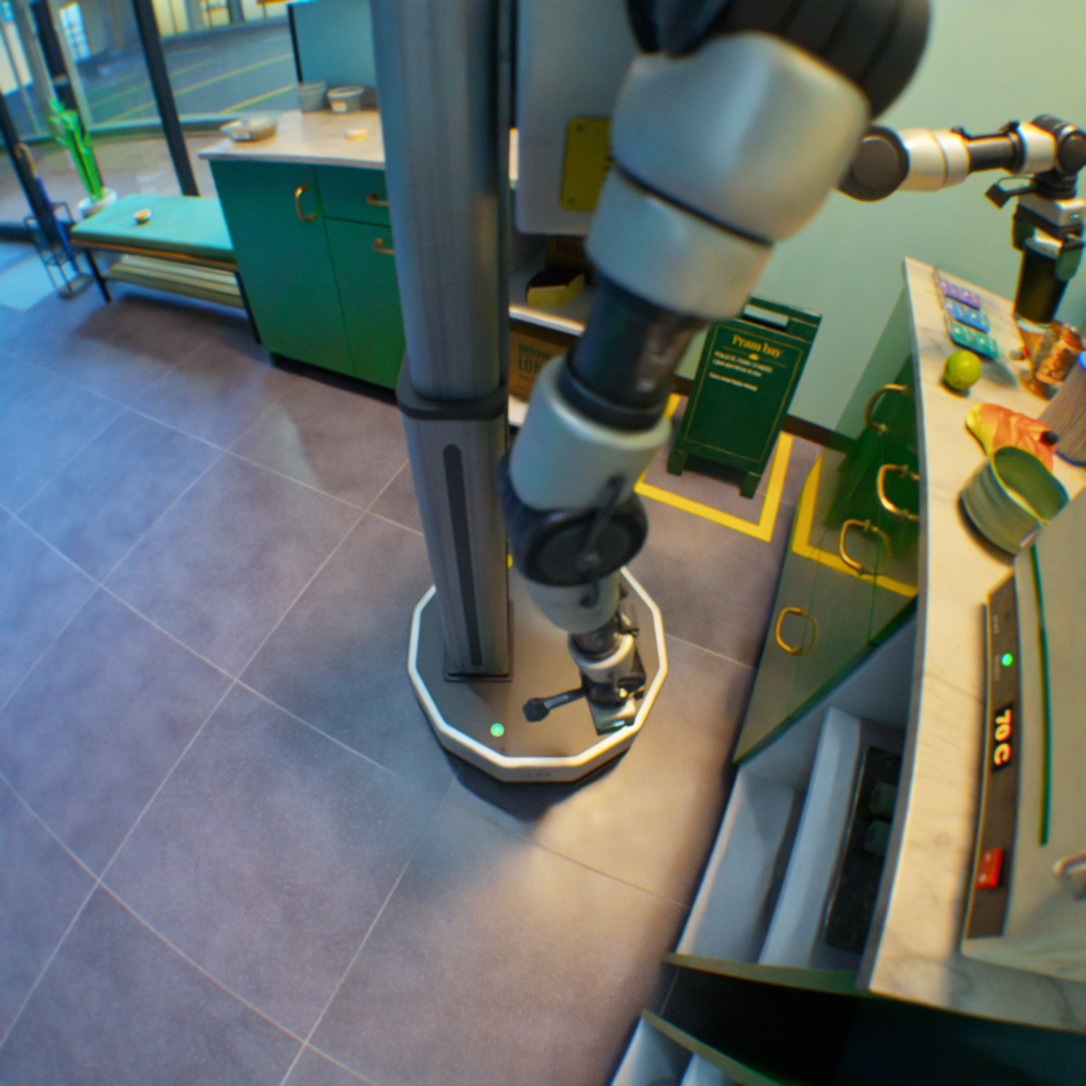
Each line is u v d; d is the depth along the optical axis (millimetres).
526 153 325
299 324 1796
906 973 315
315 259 1549
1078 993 278
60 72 1906
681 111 193
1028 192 545
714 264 239
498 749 1007
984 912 306
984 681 461
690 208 228
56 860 1001
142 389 1999
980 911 311
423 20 298
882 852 655
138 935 937
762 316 1660
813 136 186
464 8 293
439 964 978
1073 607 344
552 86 280
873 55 161
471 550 758
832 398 1749
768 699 1089
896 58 160
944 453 650
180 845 1072
